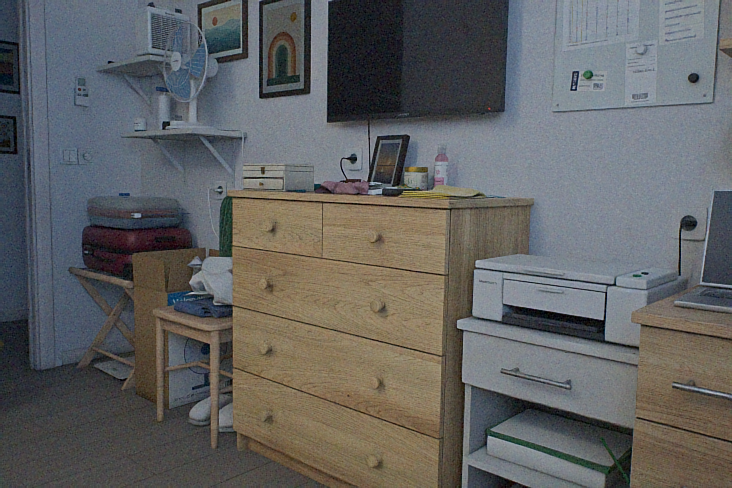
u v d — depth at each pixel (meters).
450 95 1.963
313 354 1.912
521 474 1.511
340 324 1.827
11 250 4.081
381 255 1.706
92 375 3.036
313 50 2.481
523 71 1.892
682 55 1.590
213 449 2.241
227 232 2.625
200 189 3.056
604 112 1.739
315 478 2.022
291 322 1.970
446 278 1.581
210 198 3.005
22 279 4.145
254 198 2.071
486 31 1.865
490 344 1.531
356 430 1.810
